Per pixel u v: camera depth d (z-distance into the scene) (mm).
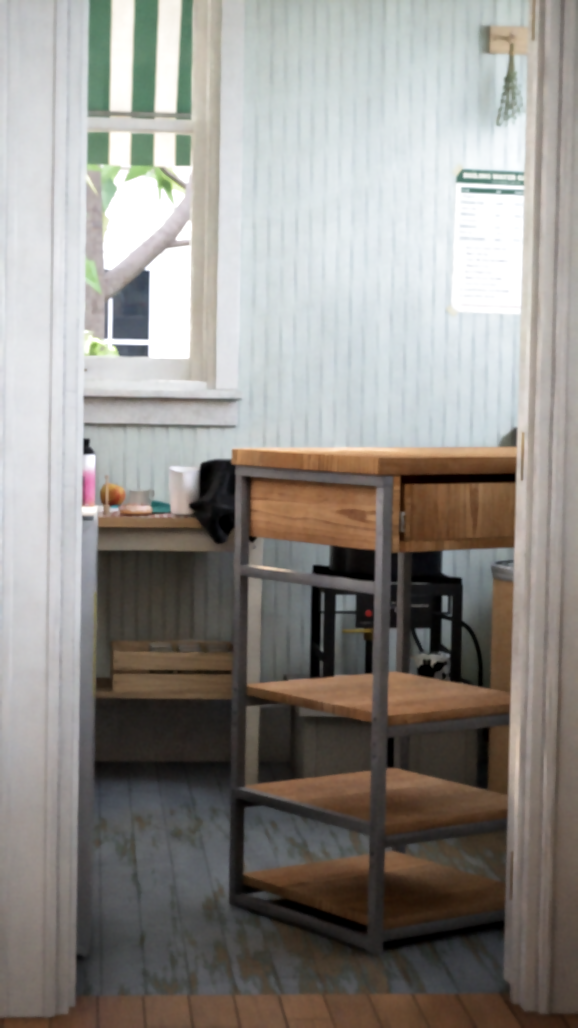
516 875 4003
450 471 4390
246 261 6432
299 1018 3904
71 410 3832
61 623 3853
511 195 6486
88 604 4202
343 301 6465
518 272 6503
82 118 3846
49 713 3839
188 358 6497
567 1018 3935
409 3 6425
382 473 4285
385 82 6434
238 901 4717
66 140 3800
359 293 6467
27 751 3844
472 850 5337
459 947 4416
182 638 6487
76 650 3906
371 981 4153
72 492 3841
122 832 5469
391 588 6006
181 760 6494
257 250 6433
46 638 3835
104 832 5465
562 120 3859
